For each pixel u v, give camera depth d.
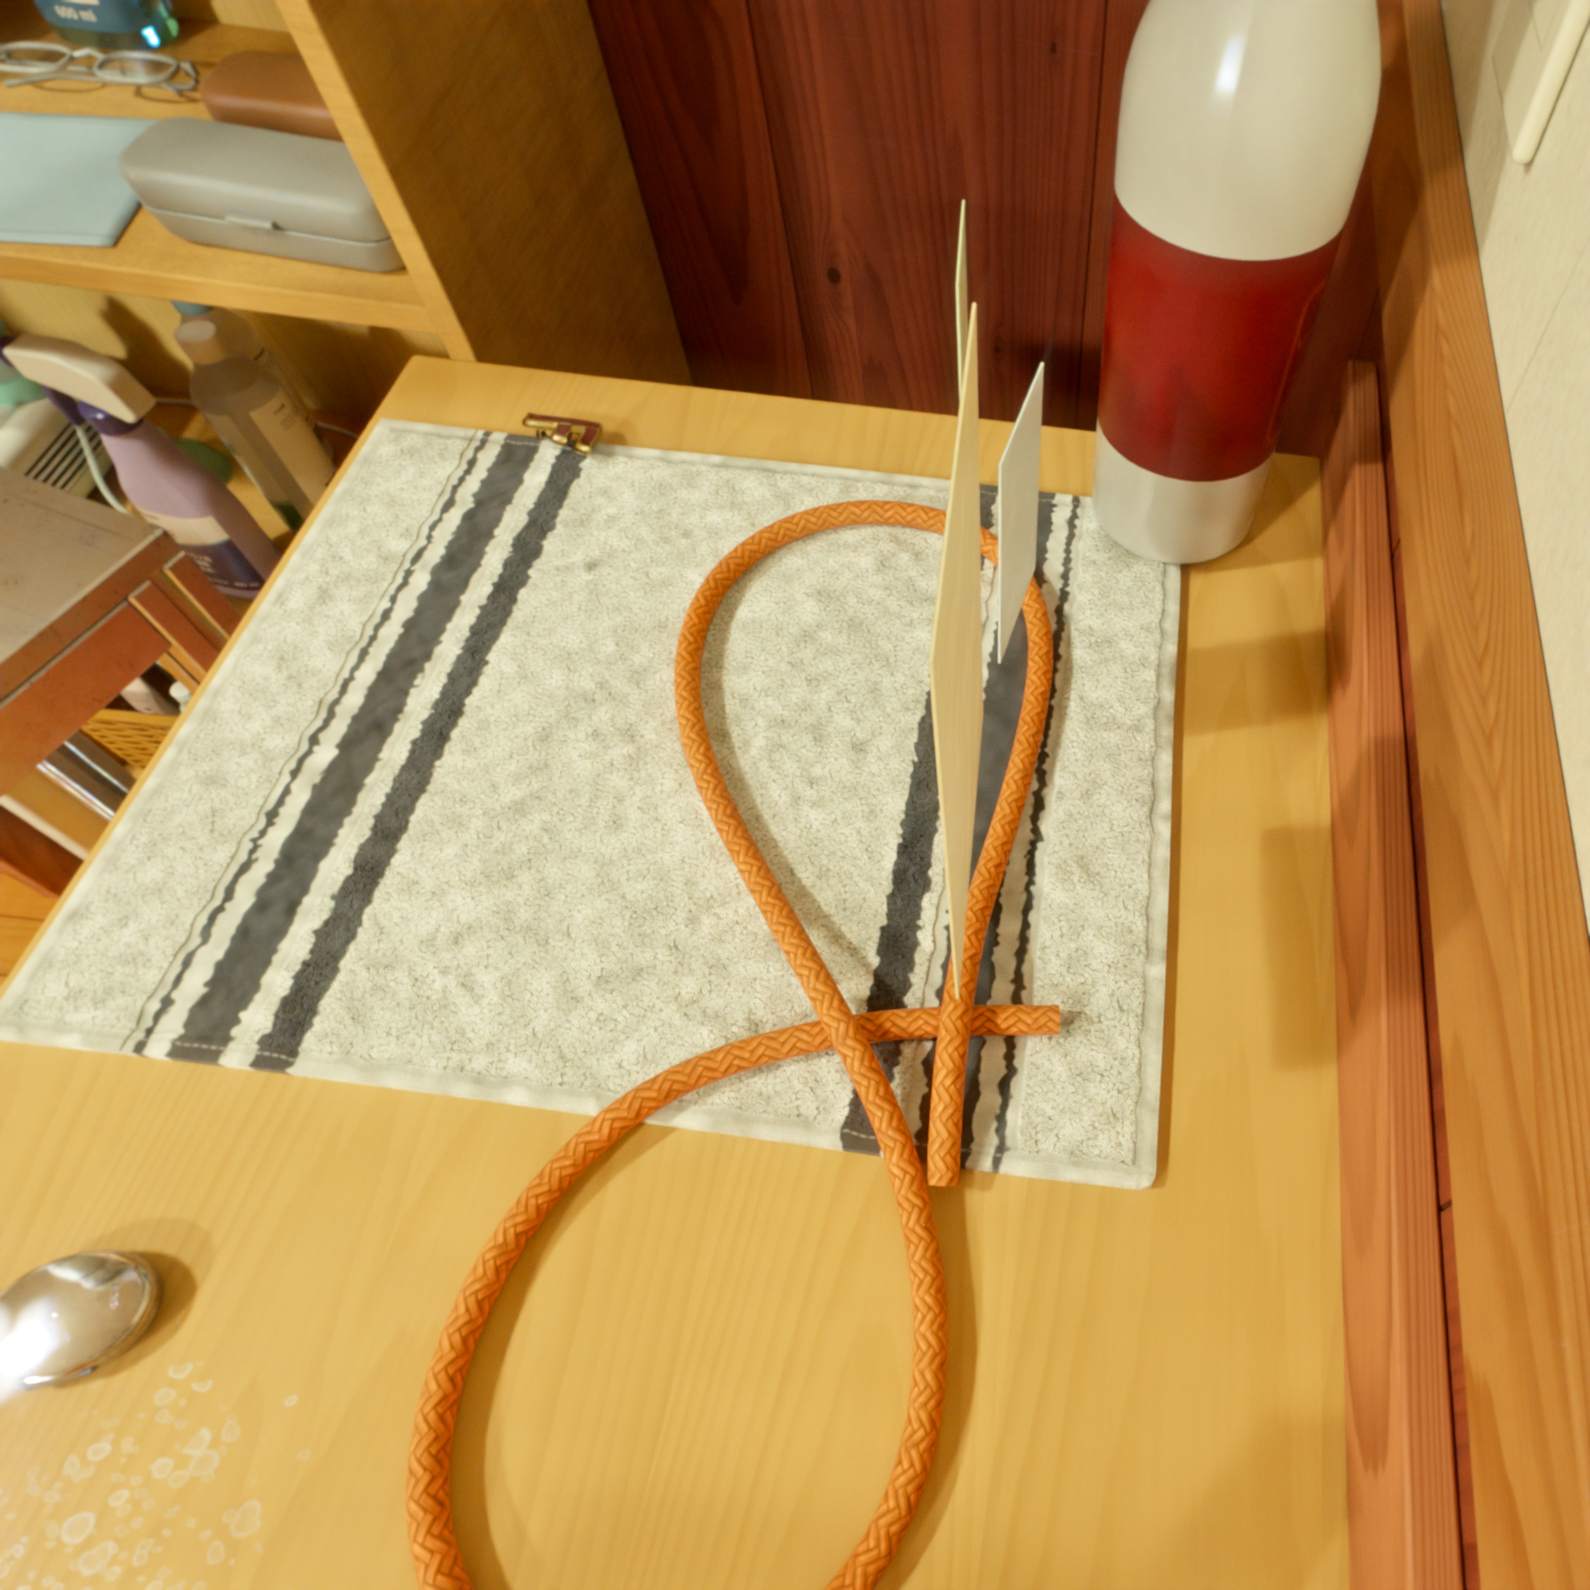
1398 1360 0.269
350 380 1.083
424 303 0.672
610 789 0.392
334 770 0.389
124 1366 0.296
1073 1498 0.293
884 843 0.387
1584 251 0.284
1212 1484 0.297
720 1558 0.282
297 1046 0.339
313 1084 0.337
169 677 1.295
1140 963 0.369
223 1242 0.313
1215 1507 0.294
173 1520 0.280
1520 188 0.338
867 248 0.931
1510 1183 0.226
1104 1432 0.302
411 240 0.631
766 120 0.851
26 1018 0.338
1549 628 0.279
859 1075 0.327
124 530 0.567
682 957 0.361
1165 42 0.310
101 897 0.360
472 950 0.358
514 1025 0.346
